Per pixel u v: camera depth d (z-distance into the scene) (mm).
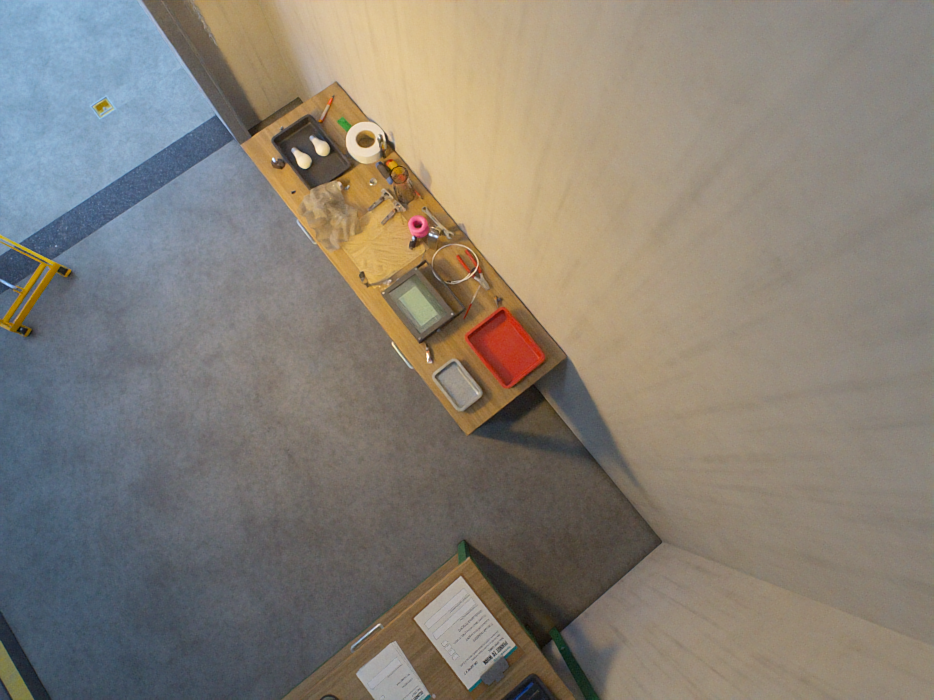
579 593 2777
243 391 2977
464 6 1154
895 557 1128
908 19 522
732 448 1439
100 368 3000
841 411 974
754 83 702
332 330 3048
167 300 3079
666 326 1313
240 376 2994
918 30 521
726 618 1866
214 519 2842
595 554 2816
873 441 954
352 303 3080
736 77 718
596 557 2813
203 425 2940
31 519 2839
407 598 2566
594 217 1266
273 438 2927
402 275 2192
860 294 776
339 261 2203
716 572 2180
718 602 1985
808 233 783
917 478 921
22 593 2766
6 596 2763
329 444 2922
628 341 1557
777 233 832
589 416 2446
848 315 819
